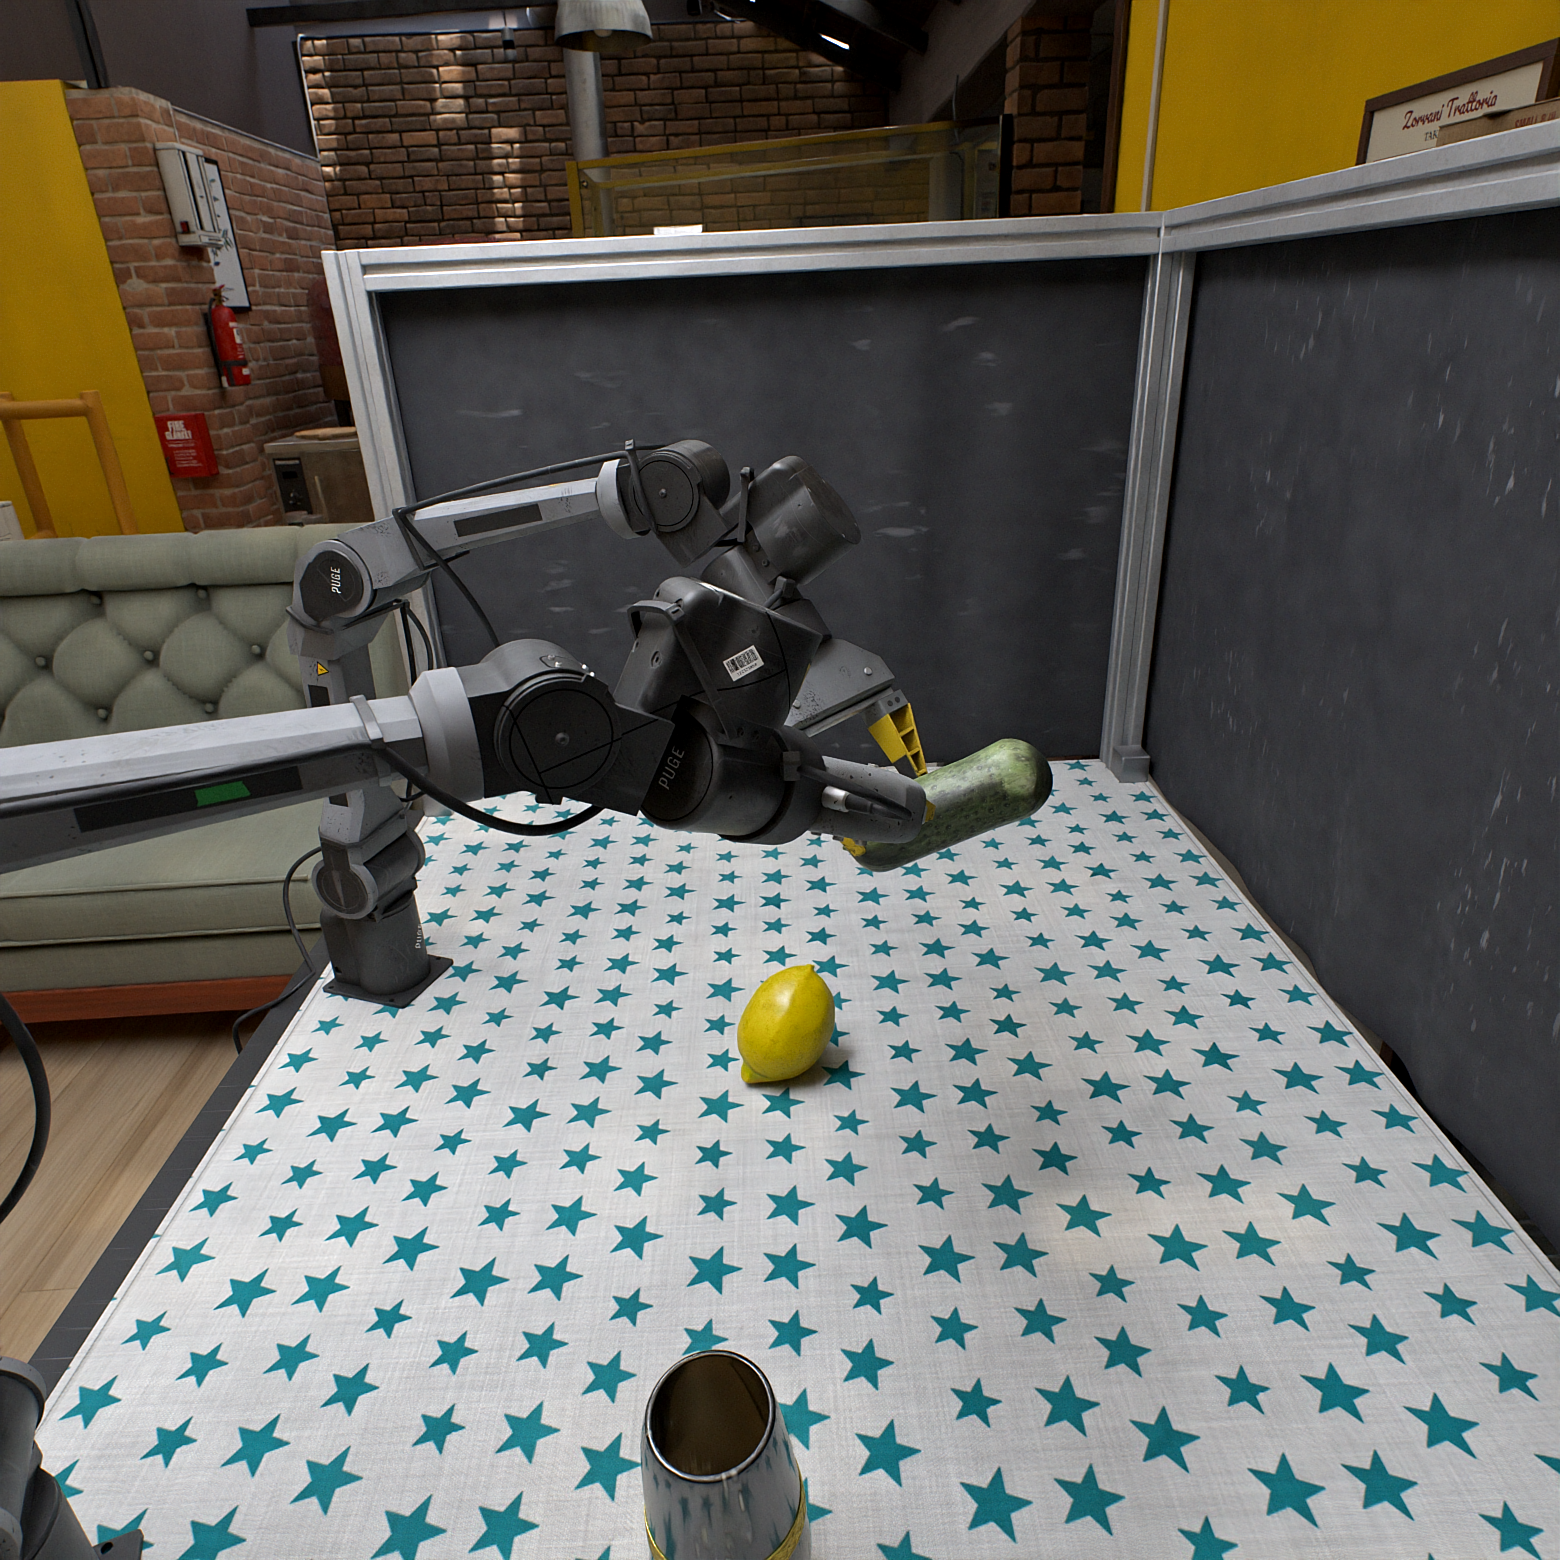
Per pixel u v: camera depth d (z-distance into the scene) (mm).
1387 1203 703
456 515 745
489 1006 949
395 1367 625
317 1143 799
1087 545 1280
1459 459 712
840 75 7339
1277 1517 527
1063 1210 710
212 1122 830
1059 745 1397
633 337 1170
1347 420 850
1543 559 649
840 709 711
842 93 7384
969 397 1207
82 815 358
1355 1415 573
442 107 7314
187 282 5311
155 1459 580
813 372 1192
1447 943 759
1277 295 956
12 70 4869
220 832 1976
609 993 959
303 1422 596
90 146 4993
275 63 6847
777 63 7292
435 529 755
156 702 2259
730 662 445
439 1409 599
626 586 1291
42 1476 484
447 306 1154
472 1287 674
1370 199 740
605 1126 802
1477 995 721
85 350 5349
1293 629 956
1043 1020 896
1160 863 1132
